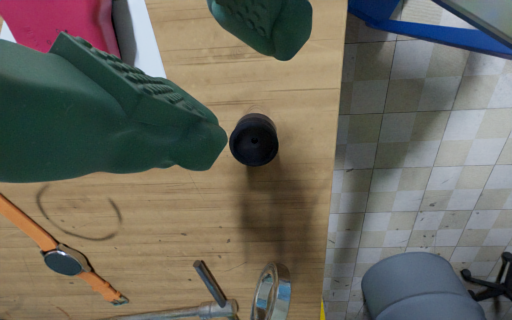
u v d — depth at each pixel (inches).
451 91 42.88
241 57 7.53
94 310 15.18
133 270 13.05
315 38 7.21
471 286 70.23
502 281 68.64
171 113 2.19
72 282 13.75
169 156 2.70
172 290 13.87
